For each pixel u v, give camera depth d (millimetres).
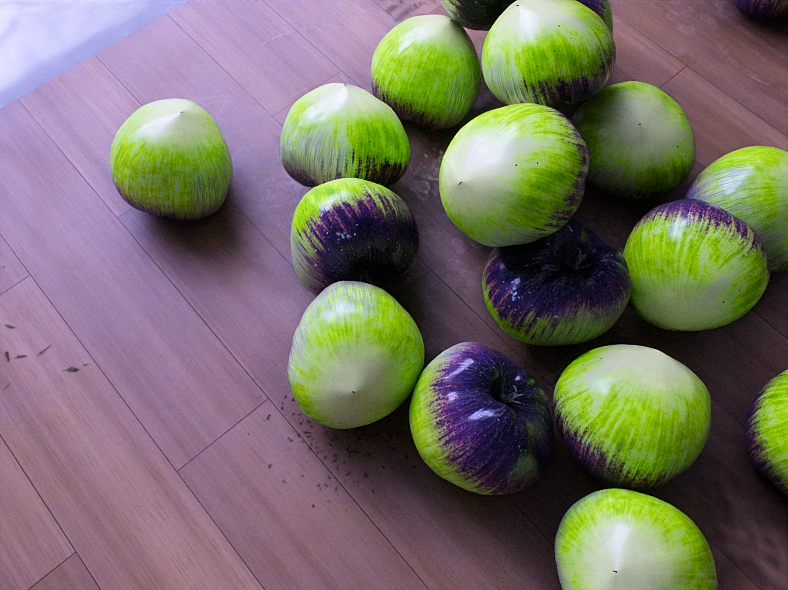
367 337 397
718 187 456
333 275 440
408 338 411
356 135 463
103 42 605
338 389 398
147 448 453
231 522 433
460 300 497
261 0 627
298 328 423
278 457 450
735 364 474
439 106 519
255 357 480
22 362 479
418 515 434
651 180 486
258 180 543
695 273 419
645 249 437
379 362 397
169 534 430
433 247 516
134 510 436
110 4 620
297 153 477
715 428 456
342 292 414
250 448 453
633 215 526
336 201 429
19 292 503
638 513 367
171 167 471
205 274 508
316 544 427
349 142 463
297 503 437
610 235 519
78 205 534
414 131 562
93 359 480
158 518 434
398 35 517
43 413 464
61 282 506
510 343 482
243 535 429
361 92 479
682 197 533
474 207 396
